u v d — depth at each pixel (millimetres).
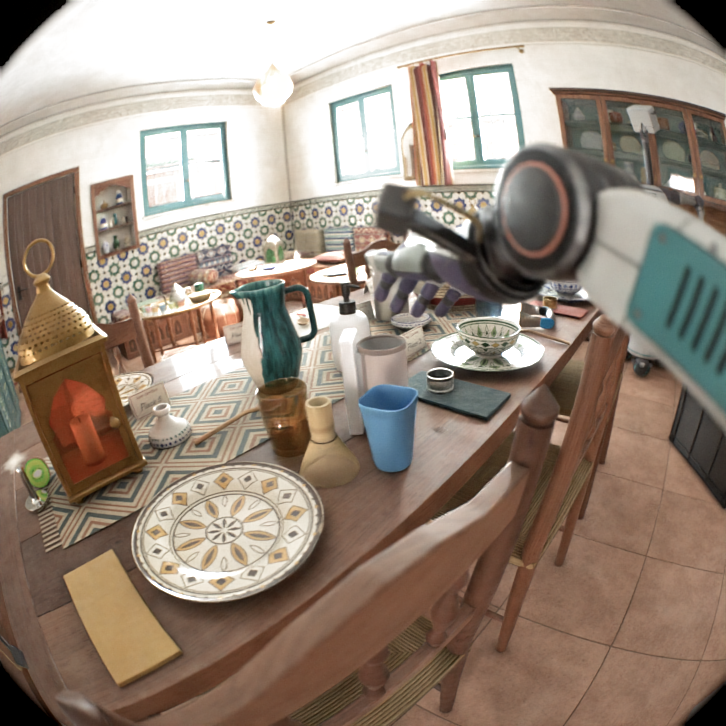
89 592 295
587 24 1820
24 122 1930
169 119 3477
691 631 608
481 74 2845
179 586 319
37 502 421
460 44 2743
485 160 3261
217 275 3980
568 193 142
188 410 715
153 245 3864
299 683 160
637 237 118
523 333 946
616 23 1600
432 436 583
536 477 317
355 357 558
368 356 548
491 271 228
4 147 1898
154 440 589
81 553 358
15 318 2707
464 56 2797
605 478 1421
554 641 813
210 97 3747
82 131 2695
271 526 422
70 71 1621
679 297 104
